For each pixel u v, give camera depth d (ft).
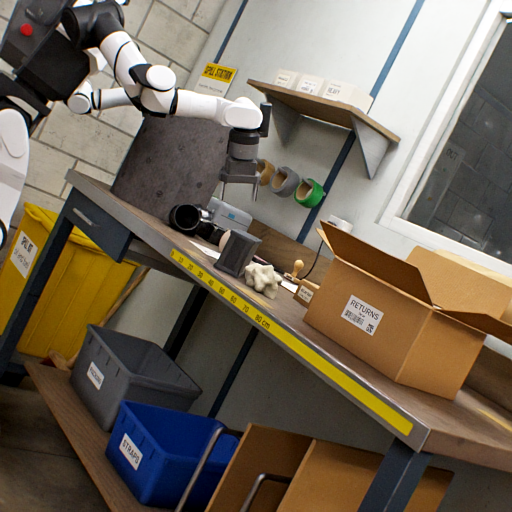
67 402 8.034
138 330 10.976
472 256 7.053
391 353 4.738
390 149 8.266
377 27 9.144
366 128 7.998
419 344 4.665
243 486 5.774
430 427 3.787
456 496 6.288
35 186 11.646
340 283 5.237
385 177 8.180
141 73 6.362
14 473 7.410
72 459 8.306
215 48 12.070
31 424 8.660
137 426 6.854
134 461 6.798
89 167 12.019
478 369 6.412
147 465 6.634
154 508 6.650
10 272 11.131
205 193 7.863
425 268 5.679
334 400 7.663
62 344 11.046
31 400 9.316
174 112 6.511
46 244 8.446
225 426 7.977
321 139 9.240
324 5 10.155
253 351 8.875
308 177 9.184
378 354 4.808
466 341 4.958
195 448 7.958
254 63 11.017
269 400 8.388
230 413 8.815
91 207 7.719
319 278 8.282
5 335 8.463
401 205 8.003
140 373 9.187
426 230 7.581
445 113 7.919
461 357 4.989
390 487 3.941
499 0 7.873
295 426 7.954
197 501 6.942
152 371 9.034
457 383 5.069
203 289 9.681
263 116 6.751
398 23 8.873
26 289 8.449
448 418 4.306
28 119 7.257
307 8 10.444
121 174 7.798
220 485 5.645
